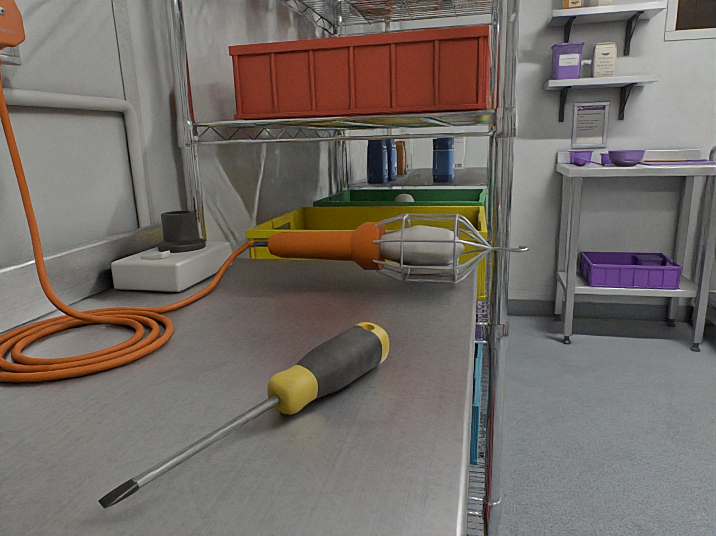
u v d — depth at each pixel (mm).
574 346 2646
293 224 1115
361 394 351
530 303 3091
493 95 1479
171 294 598
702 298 2475
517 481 1633
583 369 2388
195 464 280
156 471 259
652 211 2824
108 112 668
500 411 780
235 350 431
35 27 556
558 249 2924
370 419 319
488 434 795
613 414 2001
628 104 2725
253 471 272
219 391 361
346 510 242
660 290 2546
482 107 763
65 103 579
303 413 328
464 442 293
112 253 630
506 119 674
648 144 2749
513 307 3120
